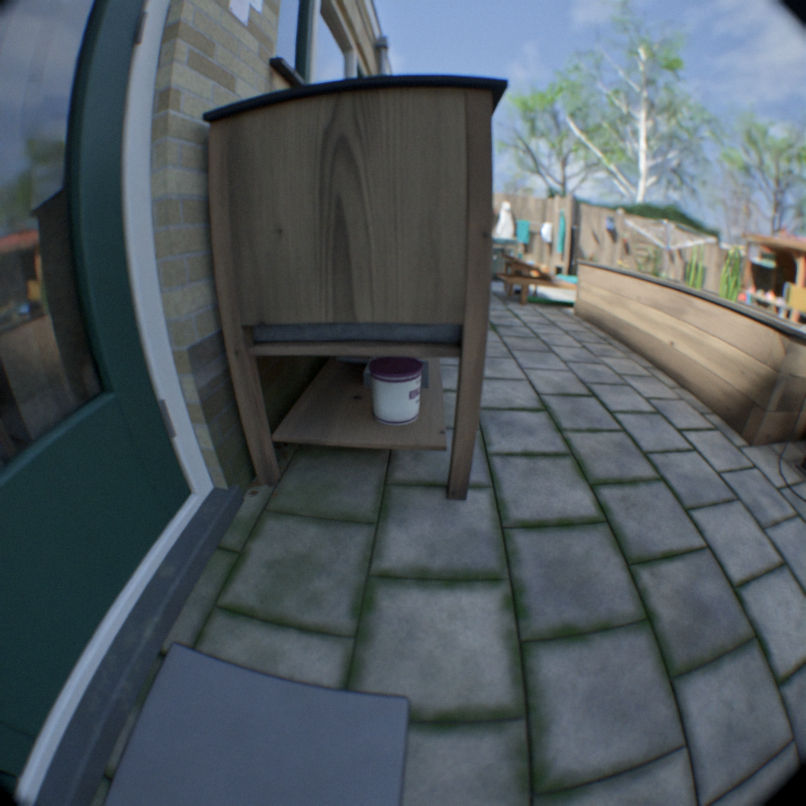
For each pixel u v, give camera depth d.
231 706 0.329
